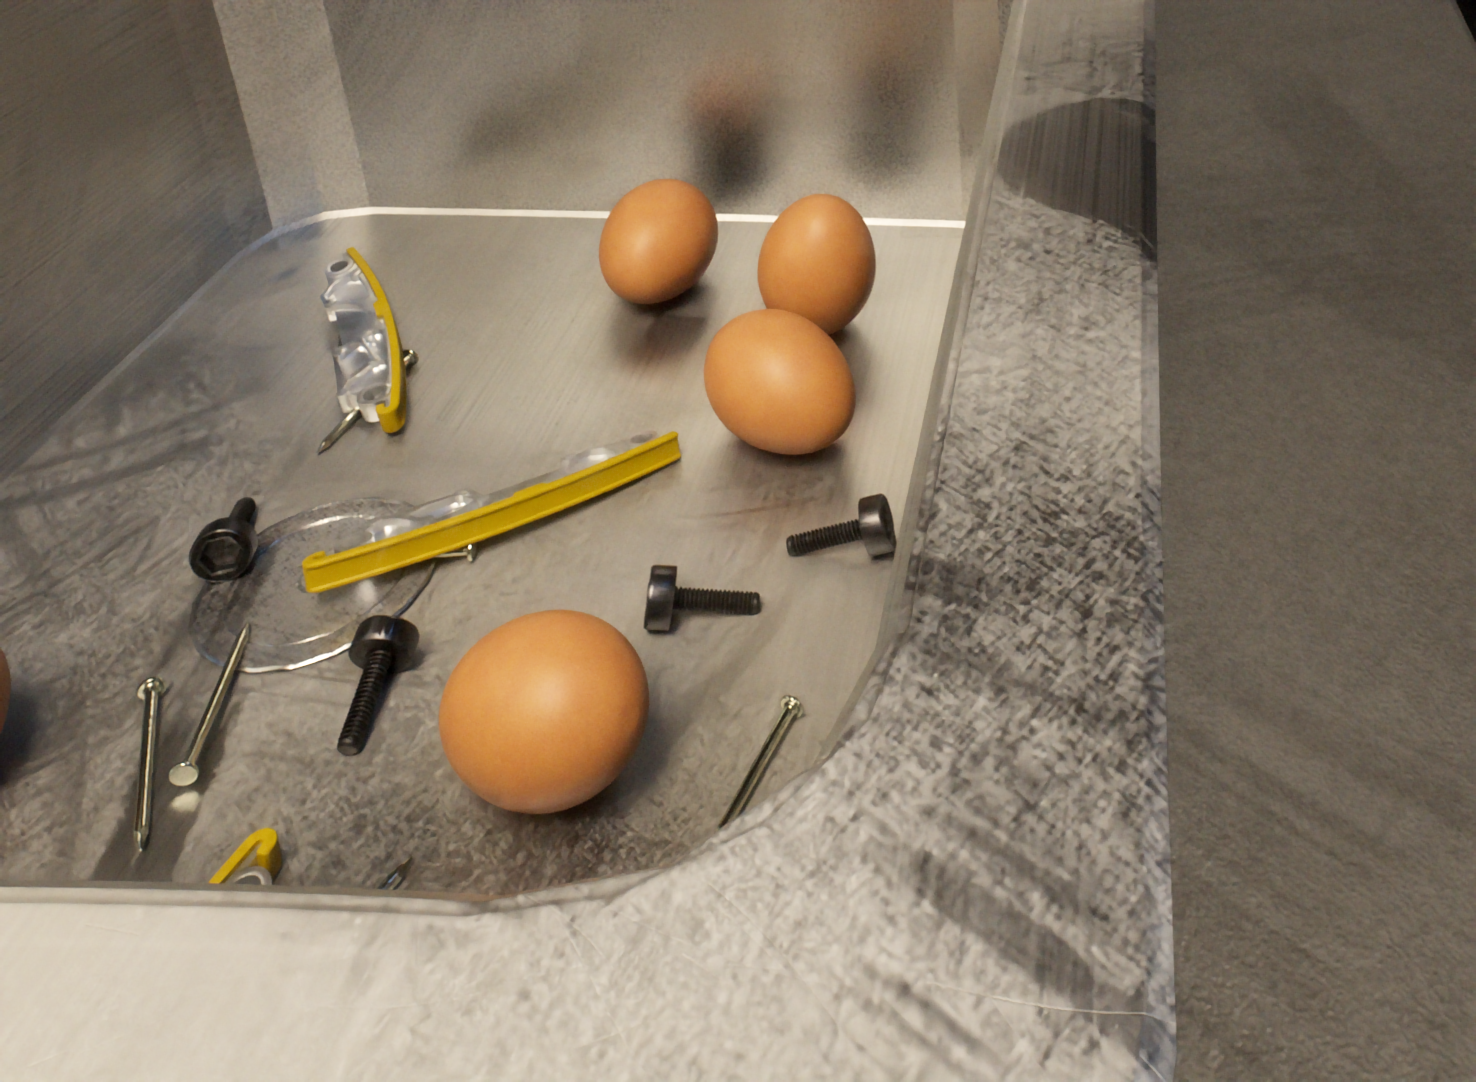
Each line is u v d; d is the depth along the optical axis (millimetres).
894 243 620
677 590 437
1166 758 194
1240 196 318
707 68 617
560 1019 168
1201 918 176
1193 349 270
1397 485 237
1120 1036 163
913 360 546
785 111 620
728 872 181
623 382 544
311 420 537
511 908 180
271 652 440
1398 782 191
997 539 226
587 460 499
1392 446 245
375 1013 171
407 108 645
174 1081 167
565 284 605
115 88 567
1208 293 286
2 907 186
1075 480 237
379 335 564
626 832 382
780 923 175
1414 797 189
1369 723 198
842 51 605
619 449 498
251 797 400
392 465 512
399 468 510
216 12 615
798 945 173
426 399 543
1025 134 343
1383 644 209
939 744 195
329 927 179
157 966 178
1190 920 176
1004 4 578
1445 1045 164
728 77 617
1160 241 303
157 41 589
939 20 593
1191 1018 167
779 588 449
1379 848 183
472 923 178
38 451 533
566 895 181
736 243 626
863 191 631
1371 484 237
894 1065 162
